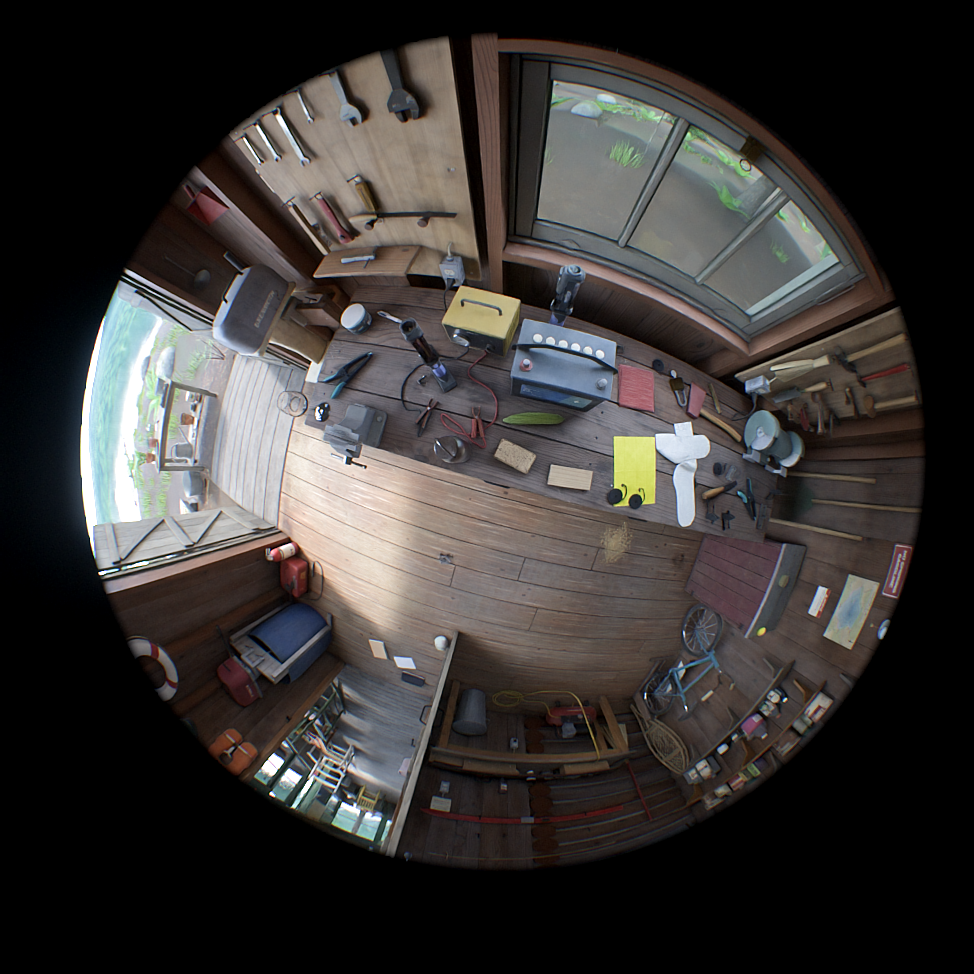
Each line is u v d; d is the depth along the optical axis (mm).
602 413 824
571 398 706
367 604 1685
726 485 800
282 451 1734
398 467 1724
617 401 827
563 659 1658
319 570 1695
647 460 818
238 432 1746
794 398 583
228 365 1778
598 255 575
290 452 1734
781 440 624
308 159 172
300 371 1759
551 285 806
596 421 825
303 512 1714
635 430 823
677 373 830
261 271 526
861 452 437
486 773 725
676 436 812
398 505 1714
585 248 558
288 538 1688
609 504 814
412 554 1700
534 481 819
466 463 822
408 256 585
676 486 810
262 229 389
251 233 436
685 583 1674
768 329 472
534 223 514
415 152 249
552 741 1294
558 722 1392
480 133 210
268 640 1008
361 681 1647
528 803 528
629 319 849
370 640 1659
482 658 1664
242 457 1736
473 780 751
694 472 811
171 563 481
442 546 1702
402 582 1692
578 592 1684
